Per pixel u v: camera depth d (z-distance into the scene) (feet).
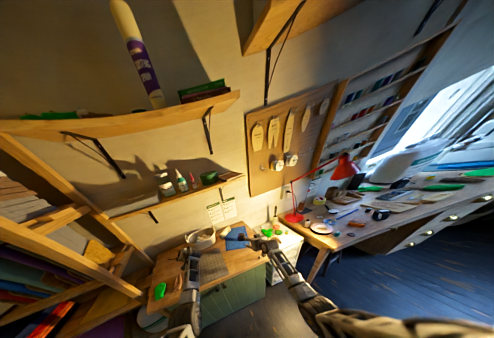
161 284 2.576
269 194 3.782
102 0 1.649
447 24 3.036
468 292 3.849
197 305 1.385
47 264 1.837
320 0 1.850
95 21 1.679
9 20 1.609
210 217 3.530
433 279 4.117
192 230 3.577
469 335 0.559
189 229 3.524
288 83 2.487
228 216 3.725
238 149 2.778
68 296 2.044
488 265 4.269
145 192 2.642
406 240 4.200
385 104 3.326
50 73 1.748
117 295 3.039
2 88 1.748
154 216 2.977
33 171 2.093
